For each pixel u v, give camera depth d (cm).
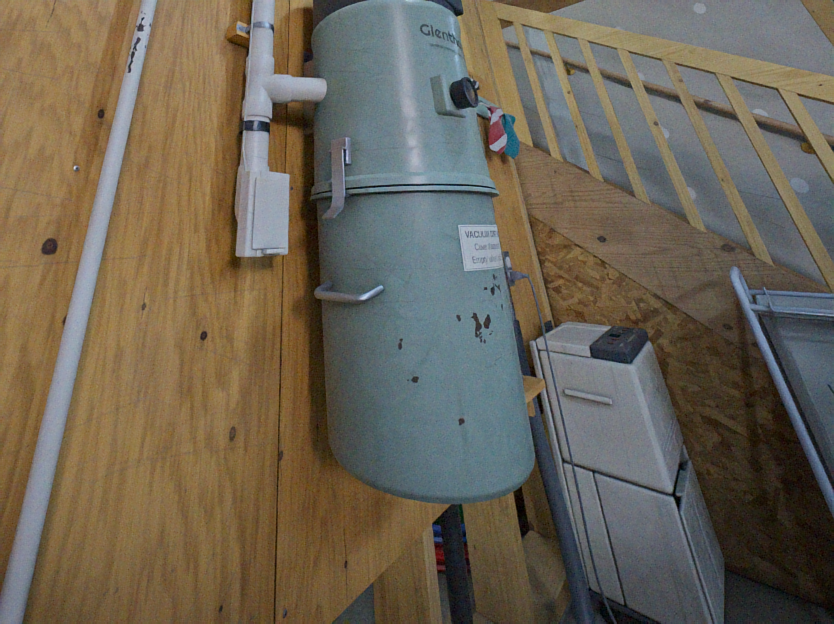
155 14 69.7
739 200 132.0
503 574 94.9
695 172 207.8
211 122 70.7
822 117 183.8
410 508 74.1
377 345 51.5
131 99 55.2
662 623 89.8
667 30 235.7
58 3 58.4
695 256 134.8
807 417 89.1
